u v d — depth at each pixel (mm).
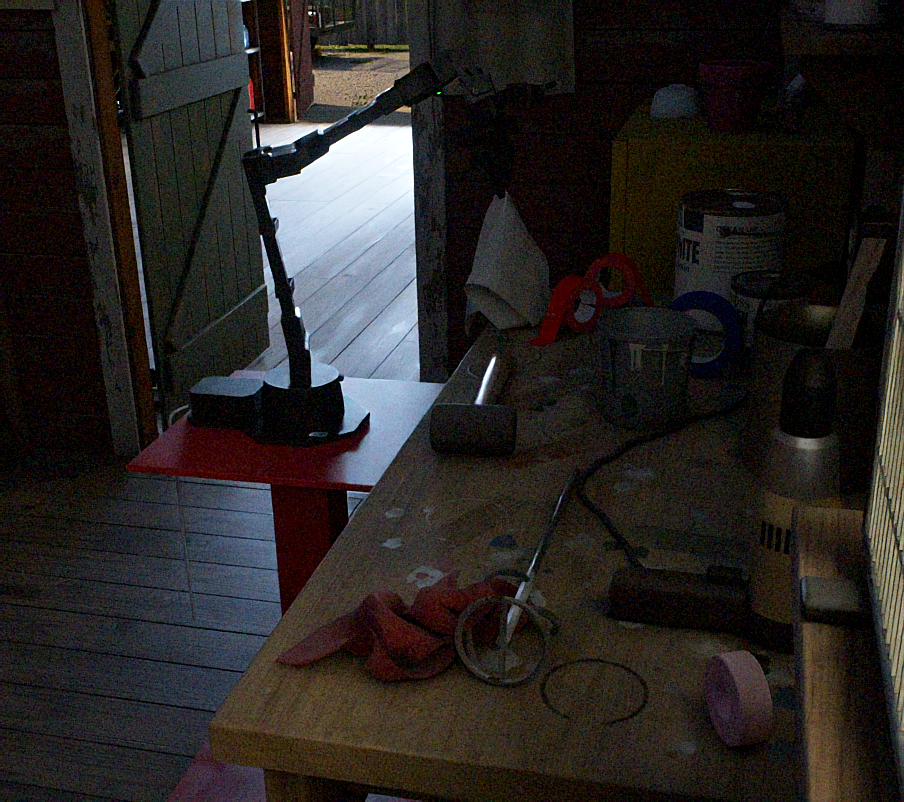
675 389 1444
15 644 2671
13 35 3204
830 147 2171
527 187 3018
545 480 1334
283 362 4393
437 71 1749
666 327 1510
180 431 1929
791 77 2602
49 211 3382
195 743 2331
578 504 1276
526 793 883
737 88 2274
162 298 3623
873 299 1423
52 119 3271
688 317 1480
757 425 1315
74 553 3060
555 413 1517
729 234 1725
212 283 3973
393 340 4607
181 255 3731
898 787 476
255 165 1767
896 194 1440
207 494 3369
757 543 991
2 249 3468
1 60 3241
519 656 1012
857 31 1380
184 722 2394
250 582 2905
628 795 861
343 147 8778
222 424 1933
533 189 3016
